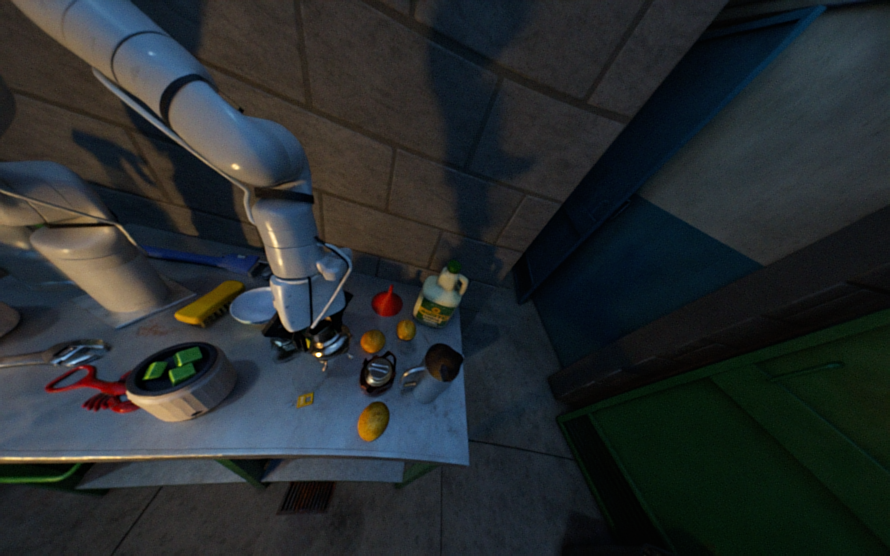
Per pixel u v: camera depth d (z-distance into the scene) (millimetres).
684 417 1104
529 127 555
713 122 1506
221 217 757
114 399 498
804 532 866
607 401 1358
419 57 483
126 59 233
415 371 535
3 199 401
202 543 946
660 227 1576
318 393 586
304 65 503
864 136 1047
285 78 517
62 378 507
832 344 835
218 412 522
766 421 917
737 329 1062
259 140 258
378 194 673
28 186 419
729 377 989
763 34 1278
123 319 591
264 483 1009
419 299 762
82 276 521
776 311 974
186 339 599
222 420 515
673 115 1560
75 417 479
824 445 828
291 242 329
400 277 919
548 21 453
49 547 882
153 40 239
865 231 863
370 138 579
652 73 501
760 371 930
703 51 1576
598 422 1416
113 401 496
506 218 715
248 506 1020
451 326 856
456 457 583
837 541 819
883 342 773
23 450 443
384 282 912
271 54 496
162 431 488
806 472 863
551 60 484
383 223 741
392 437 569
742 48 1345
